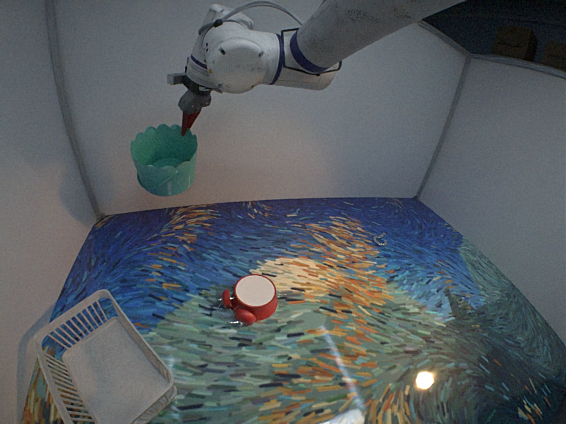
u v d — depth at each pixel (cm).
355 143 94.3
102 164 74.0
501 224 75.2
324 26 20.4
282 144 88.2
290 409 39.8
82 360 41.7
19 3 20.7
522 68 43.8
